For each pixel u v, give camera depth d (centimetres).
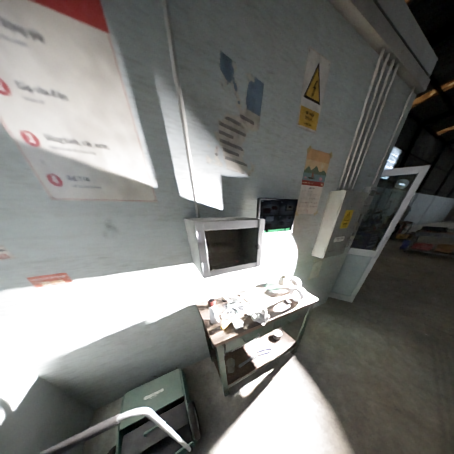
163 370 140.3
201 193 83.4
